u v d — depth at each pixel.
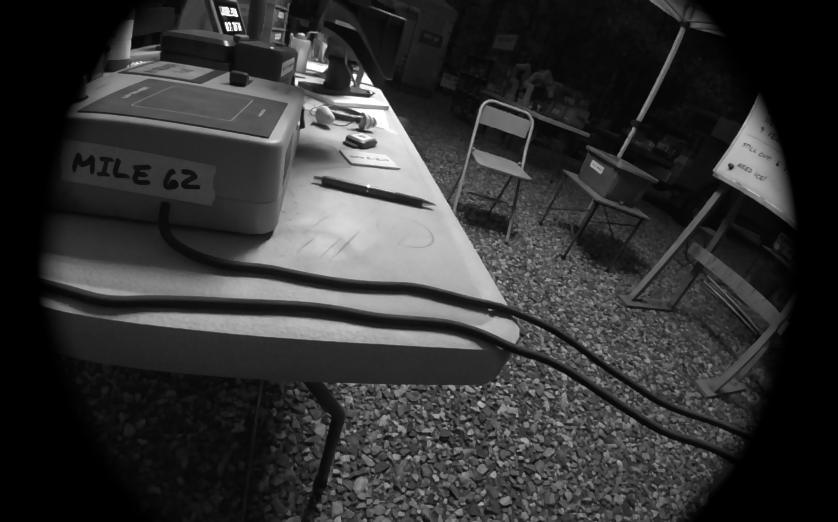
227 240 0.232
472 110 6.290
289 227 0.270
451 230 0.358
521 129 2.225
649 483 0.976
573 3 25.210
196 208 0.217
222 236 0.234
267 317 0.187
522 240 2.365
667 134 5.547
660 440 1.150
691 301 2.398
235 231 0.235
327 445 0.631
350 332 0.196
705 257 1.817
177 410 0.769
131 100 0.203
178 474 0.660
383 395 1.008
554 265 2.191
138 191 0.200
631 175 2.011
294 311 0.198
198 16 0.852
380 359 0.204
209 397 0.834
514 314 0.256
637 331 1.791
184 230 0.226
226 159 0.204
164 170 0.197
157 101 0.214
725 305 2.592
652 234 3.807
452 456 0.913
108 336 0.156
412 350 0.206
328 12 0.421
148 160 0.191
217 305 0.177
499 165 2.048
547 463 0.966
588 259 2.454
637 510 0.883
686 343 1.853
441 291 0.247
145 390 0.778
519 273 1.927
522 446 0.991
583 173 2.376
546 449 1.007
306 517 0.675
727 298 2.575
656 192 7.499
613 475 0.983
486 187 3.221
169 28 4.703
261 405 0.868
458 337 0.221
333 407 0.552
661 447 1.124
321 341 0.188
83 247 0.180
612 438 1.107
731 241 5.733
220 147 0.199
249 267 0.208
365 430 0.896
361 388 1.007
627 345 1.642
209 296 0.185
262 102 0.282
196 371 0.182
